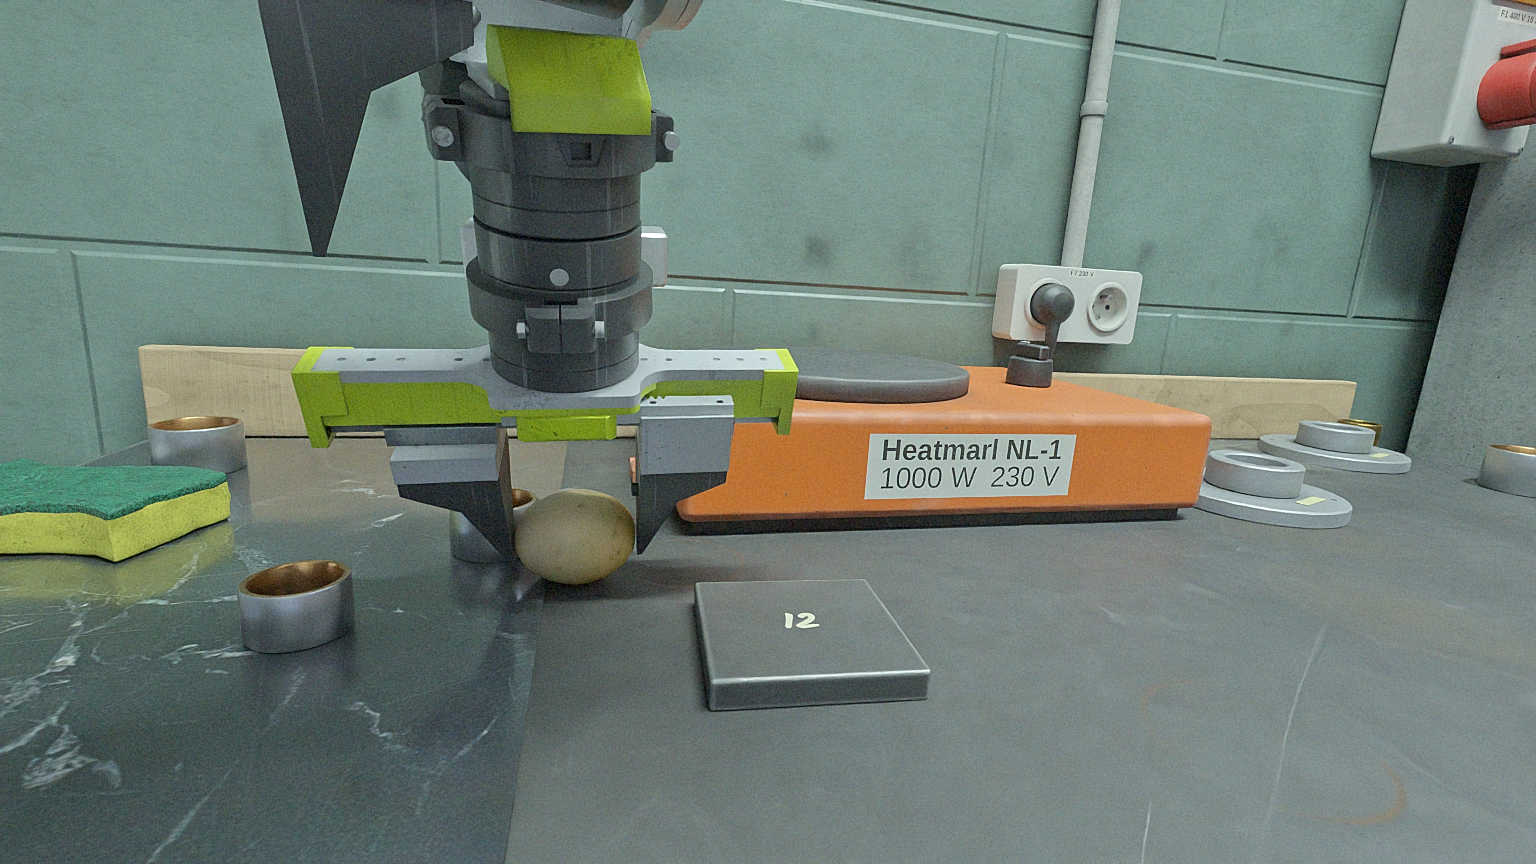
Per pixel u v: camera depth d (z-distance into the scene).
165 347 0.529
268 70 0.528
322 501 0.414
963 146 0.674
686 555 0.373
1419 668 0.300
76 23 0.496
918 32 0.640
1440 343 0.829
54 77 0.499
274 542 0.352
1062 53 0.678
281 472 0.464
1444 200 0.834
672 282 0.635
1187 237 0.758
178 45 0.512
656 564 0.359
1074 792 0.211
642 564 0.358
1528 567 0.435
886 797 0.204
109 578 0.304
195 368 0.535
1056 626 0.318
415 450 0.271
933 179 0.674
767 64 0.614
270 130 0.537
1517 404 0.761
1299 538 0.464
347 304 0.575
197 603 0.287
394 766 0.202
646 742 0.222
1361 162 0.792
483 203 0.226
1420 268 0.847
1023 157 0.692
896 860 0.182
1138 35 0.694
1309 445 0.720
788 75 0.621
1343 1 0.742
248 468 0.469
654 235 0.326
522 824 0.187
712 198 0.627
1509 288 0.768
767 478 0.399
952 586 0.354
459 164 0.260
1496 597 0.384
